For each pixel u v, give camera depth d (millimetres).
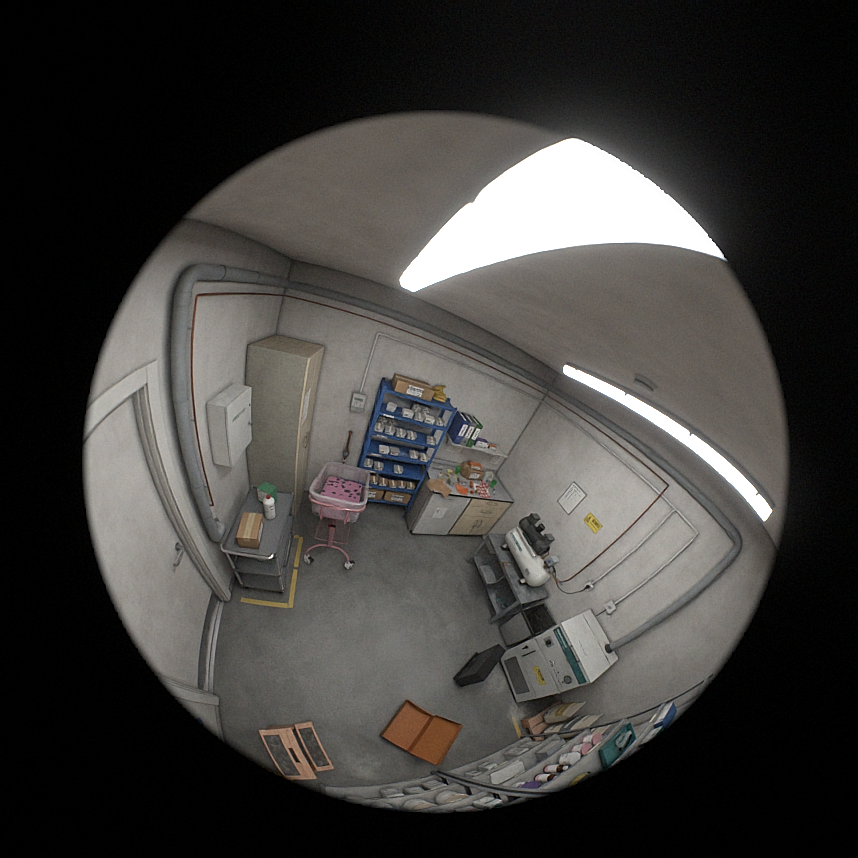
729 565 789
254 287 1057
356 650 1657
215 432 1094
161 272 286
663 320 279
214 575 1215
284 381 1532
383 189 263
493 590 2601
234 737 499
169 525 797
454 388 2571
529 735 1205
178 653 585
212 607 1229
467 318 1942
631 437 1733
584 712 1300
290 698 1078
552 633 1578
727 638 521
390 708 1320
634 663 1181
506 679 1817
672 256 128
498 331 1859
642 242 147
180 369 600
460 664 1857
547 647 1565
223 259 620
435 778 768
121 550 374
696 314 186
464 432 2619
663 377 535
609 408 2053
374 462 2670
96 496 249
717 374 261
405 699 1427
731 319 119
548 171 88
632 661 1207
